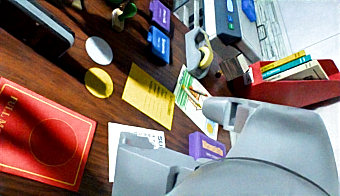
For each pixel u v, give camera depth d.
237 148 0.097
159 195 0.111
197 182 0.059
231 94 0.919
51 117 0.386
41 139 0.364
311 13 1.190
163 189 0.110
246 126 0.110
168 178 0.109
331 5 1.138
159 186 0.111
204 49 0.745
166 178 0.109
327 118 0.958
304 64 0.826
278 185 0.058
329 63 0.912
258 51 1.114
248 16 1.156
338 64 1.005
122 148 0.125
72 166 0.385
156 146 0.535
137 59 0.589
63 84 0.423
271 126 0.103
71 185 0.374
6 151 0.327
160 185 0.111
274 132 0.099
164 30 0.704
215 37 1.018
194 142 0.614
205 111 0.219
